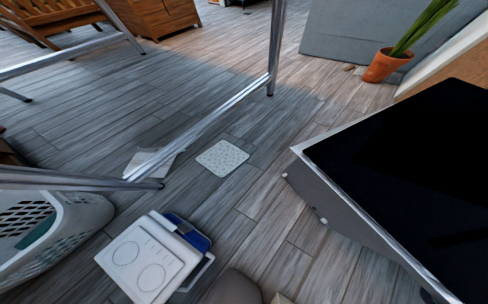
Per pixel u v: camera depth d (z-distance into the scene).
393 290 0.505
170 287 0.387
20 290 0.518
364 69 1.256
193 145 0.848
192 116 0.977
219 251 0.571
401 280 0.517
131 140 0.877
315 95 1.077
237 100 0.743
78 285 0.523
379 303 0.487
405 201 0.247
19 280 0.463
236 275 0.497
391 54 0.956
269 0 2.423
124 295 0.507
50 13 1.183
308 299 0.495
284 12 0.587
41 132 0.920
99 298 0.504
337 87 1.125
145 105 1.045
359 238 0.400
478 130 0.253
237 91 1.116
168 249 0.430
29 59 1.441
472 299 0.193
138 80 1.216
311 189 0.488
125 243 0.433
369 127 0.305
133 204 0.673
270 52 0.750
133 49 1.526
